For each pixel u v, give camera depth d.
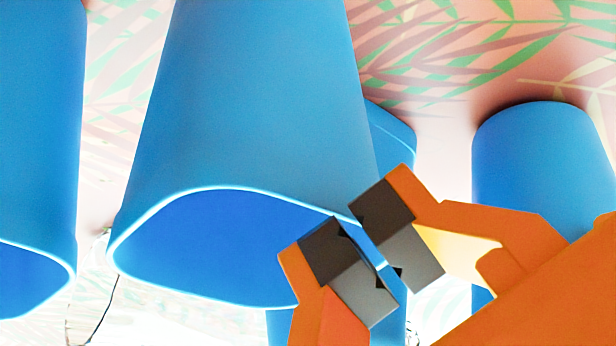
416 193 0.138
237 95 0.169
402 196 0.139
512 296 0.103
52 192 0.192
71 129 0.209
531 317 0.098
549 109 0.283
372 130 0.287
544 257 0.113
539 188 0.262
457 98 0.290
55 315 0.505
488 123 0.294
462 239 0.126
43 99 0.203
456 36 0.259
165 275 0.201
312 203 0.159
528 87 0.284
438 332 0.535
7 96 0.195
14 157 0.188
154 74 0.278
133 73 0.277
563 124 0.278
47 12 0.218
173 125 0.173
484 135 0.294
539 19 0.251
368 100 0.290
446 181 0.346
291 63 0.181
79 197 0.361
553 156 0.268
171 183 0.158
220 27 0.184
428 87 0.284
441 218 0.130
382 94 0.288
